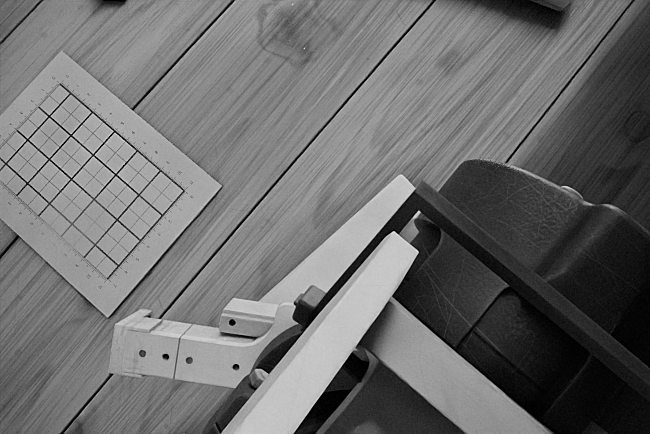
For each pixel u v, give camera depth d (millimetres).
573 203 87
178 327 203
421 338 68
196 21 370
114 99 358
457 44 366
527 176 93
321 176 352
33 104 358
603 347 64
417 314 92
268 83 363
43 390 332
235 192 351
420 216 113
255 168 354
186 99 361
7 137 355
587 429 103
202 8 372
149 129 355
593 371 86
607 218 79
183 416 330
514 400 87
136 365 188
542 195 90
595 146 354
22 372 334
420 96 360
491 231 92
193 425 329
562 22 368
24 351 336
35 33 370
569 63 364
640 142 355
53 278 343
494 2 371
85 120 356
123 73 365
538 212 89
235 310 207
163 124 359
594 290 78
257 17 370
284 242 346
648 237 78
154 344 188
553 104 360
